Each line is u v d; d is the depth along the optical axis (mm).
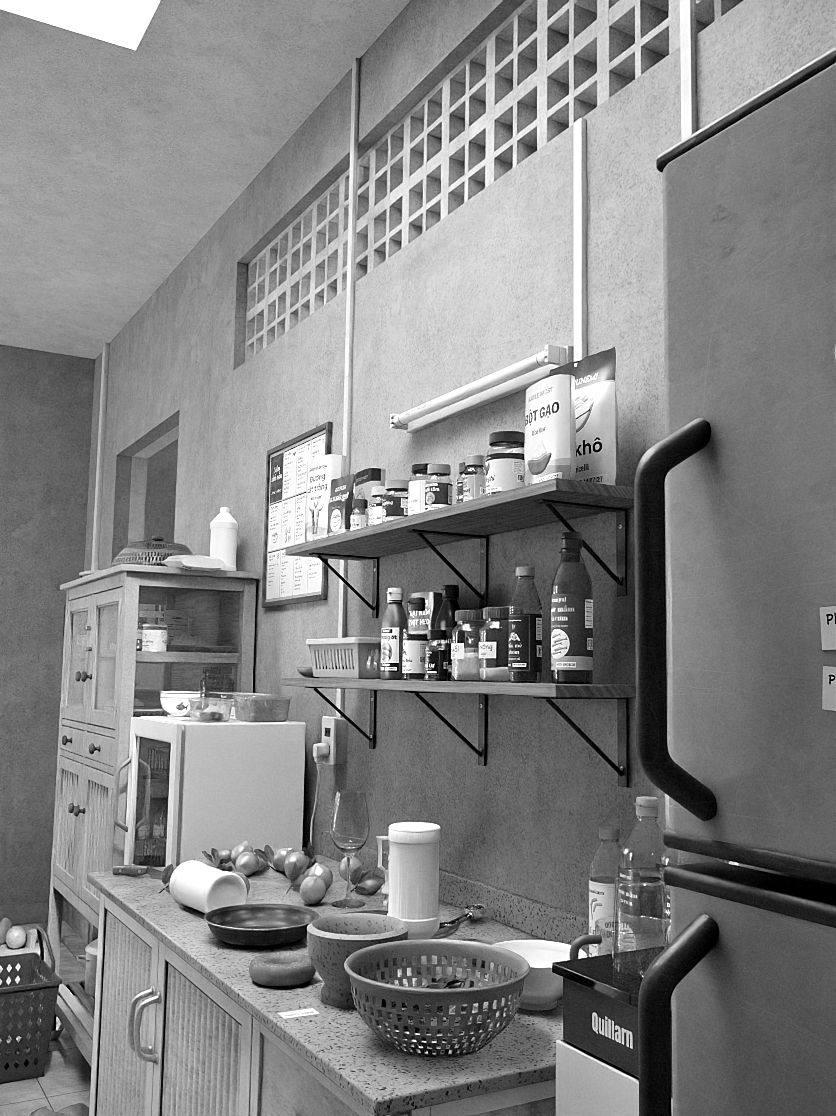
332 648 2366
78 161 3565
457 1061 1295
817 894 603
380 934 1494
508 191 2217
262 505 3369
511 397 2151
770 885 627
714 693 658
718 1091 633
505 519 1953
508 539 2124
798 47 1549
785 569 616
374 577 2624
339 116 3041
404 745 2441
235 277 3772
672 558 700
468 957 1480
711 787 655
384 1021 1289
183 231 4117
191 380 4164
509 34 2381
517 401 2131
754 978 615
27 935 4930
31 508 5585
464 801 2199
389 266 2687
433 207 2608
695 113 1726
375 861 2483
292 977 1580
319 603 2922
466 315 2332
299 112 3232
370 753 2588
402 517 2200
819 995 575
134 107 3218
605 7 2033
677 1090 663
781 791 607
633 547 1790
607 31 2022
